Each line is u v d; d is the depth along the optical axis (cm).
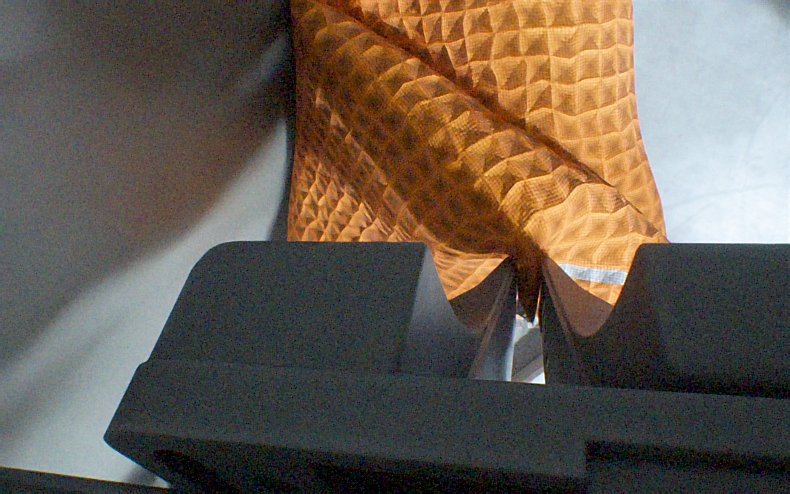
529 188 13.3
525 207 13.2
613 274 14.9
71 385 15.5
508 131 13.9
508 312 11.7
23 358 12.7
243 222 22.5
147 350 19.4
